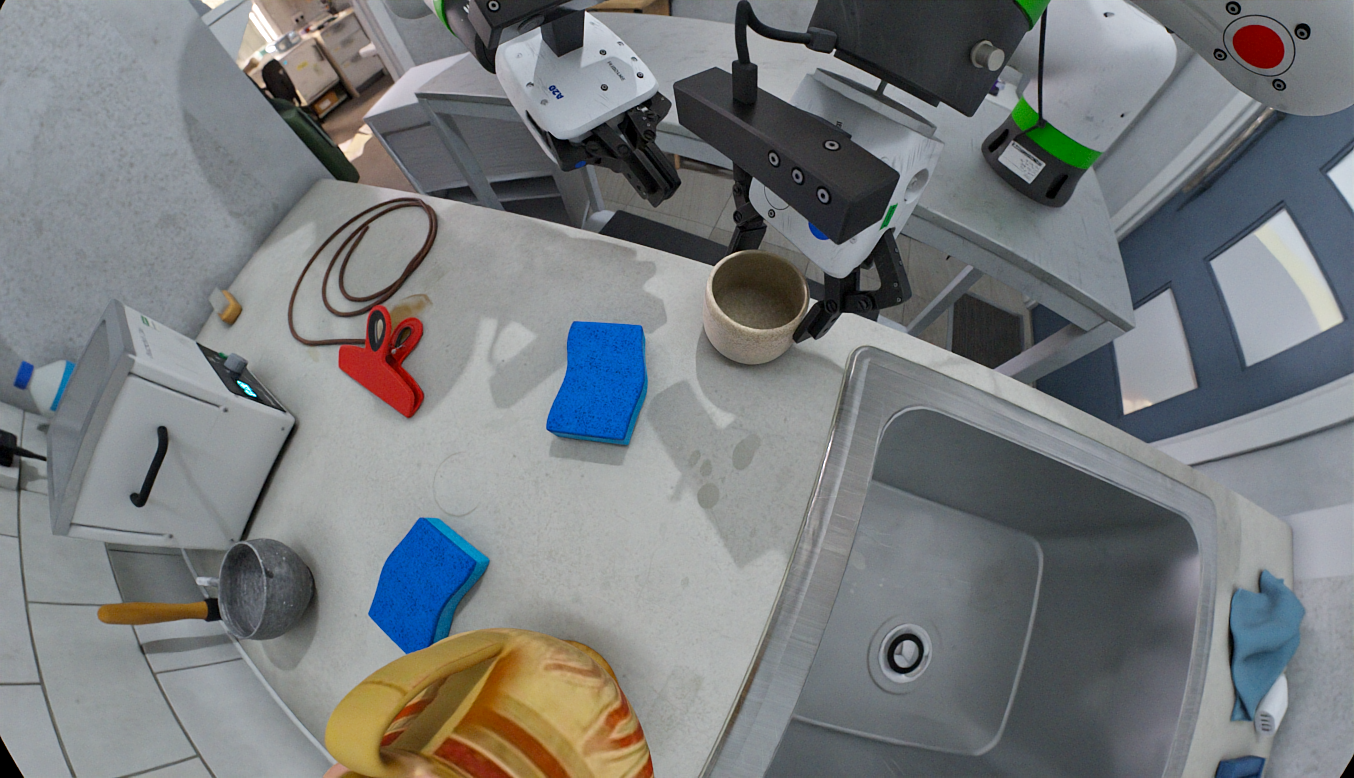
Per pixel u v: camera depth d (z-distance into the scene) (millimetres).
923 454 367
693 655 224
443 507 269
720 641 227
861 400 291
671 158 1765
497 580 246
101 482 110
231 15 265
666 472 277
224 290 378
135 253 243
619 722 127
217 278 382
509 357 322
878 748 331
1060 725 257
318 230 430
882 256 190
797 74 474
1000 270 355
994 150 384
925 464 386
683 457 282
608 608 238
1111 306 294
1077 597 338
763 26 120
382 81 2764
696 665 221
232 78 281
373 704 69
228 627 162
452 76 550
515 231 387
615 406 271
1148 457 249
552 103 210
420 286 364
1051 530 398
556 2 151
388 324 292
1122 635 248
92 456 103
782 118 135
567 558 253
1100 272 314
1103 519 306
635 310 336
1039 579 414
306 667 206
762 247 1497
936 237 373
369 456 287
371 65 2609
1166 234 651
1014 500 368
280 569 199
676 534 259
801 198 136
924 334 1310
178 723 94
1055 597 373
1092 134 258
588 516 266
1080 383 952
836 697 384
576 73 211
